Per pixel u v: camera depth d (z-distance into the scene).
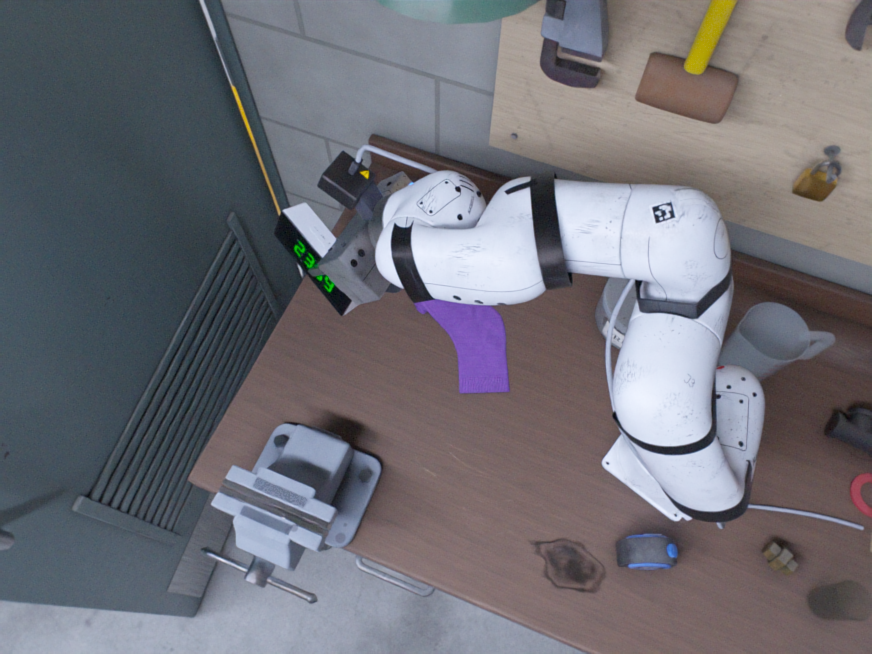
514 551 0.867
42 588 0.983
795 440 0.948
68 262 0.860
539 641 1.622
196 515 1.473
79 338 0.921
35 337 0.836
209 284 1.243
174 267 1.119
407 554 0.862
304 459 0.843
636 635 0.824
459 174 0.602
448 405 0.959
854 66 0.689
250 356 1.548
